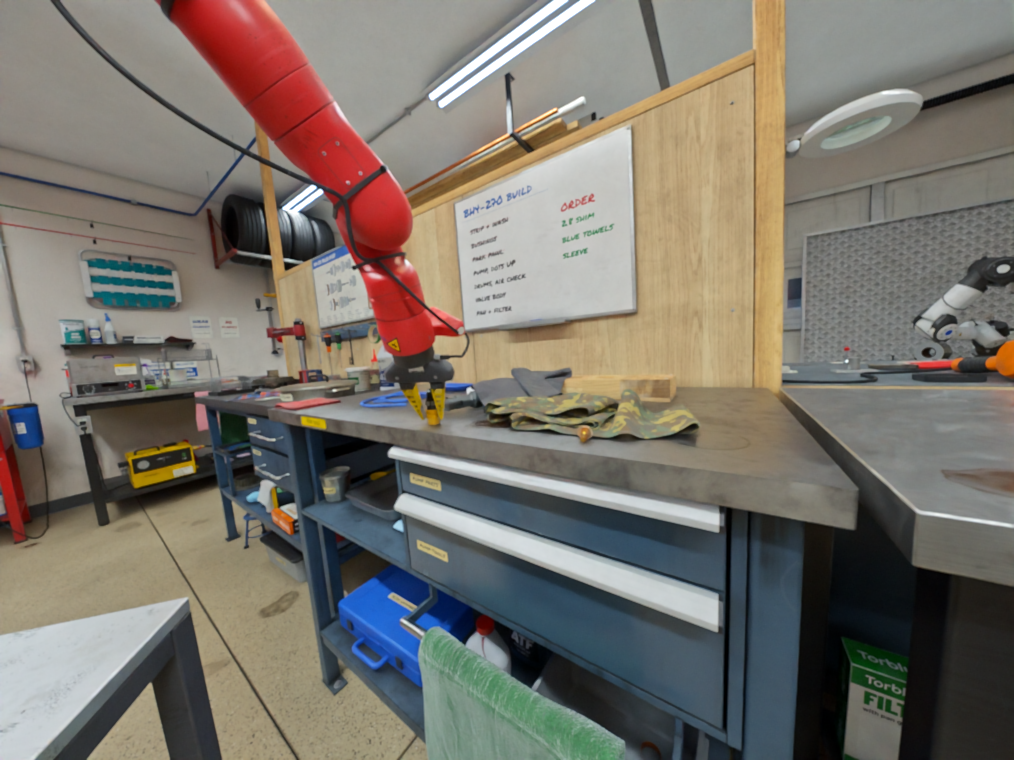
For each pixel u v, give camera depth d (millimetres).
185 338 2850
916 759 245
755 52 639
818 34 1779
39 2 1352
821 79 2108
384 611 912
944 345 1973
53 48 1553
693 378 779
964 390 528
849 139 712
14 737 215
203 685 355
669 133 743
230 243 3150
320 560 950
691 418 393
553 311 956
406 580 1035
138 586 1482
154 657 301
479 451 442
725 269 716
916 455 283
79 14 1416
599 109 2277
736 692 315
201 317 3071
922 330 1471
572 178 873
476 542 502
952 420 374
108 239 2587
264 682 994
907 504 210
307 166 285
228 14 218
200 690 350
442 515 519
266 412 1137
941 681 222
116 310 2627
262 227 2922
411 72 1873
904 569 695
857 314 2387
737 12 1634
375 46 1697
